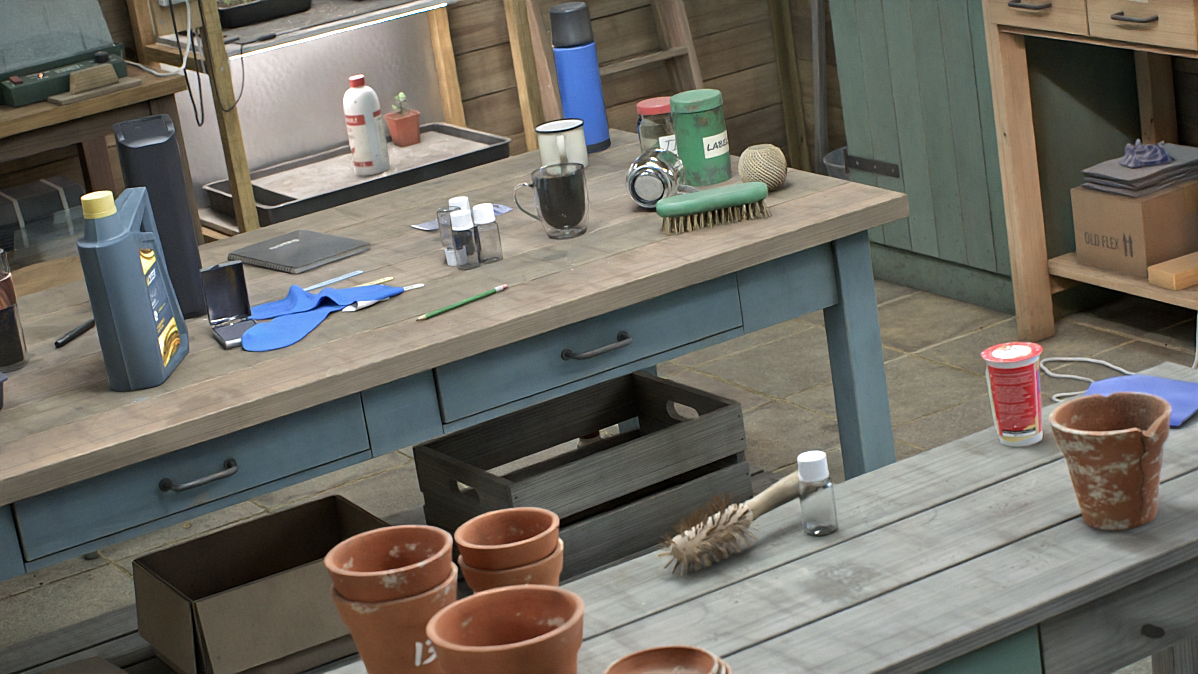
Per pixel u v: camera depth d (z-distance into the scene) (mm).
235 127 6203
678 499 4630
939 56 6255
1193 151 6026
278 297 4365
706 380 6217
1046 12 5719
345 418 4017
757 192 4372
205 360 4092
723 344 6447
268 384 3932
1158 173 5925
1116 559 2892
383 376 3973
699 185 4639
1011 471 3178
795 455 5670
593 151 4980
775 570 3002
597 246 4372
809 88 7471
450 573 2806
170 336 4075
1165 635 2938
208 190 6596
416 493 5790
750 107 7480
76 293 4577
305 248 4585
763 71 7480
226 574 4550
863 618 2846
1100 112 6204
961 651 2774
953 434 5646
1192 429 3219
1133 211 5889
